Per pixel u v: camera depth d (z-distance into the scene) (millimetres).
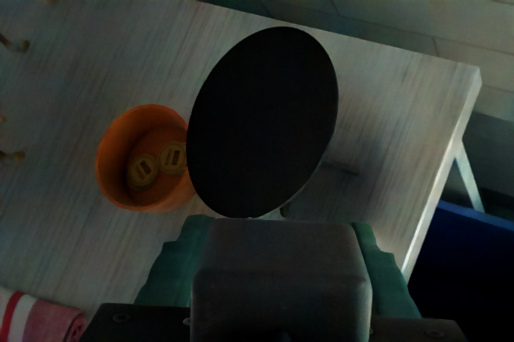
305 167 415
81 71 610
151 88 579
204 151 441
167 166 545
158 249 538
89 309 545
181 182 505
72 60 616
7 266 583
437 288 1327
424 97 495
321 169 508
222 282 123
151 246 541
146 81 583
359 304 123
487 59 698
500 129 891
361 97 512
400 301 194
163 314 156
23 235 586
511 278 1069
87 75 606
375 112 505
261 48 446
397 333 152
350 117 511
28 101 622
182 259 218
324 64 428
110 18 614
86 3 628
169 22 590
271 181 420
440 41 701
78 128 595
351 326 124
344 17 738
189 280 204
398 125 496
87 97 600
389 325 156
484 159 1056
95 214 566
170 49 582
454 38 681
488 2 586
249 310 123
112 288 543
